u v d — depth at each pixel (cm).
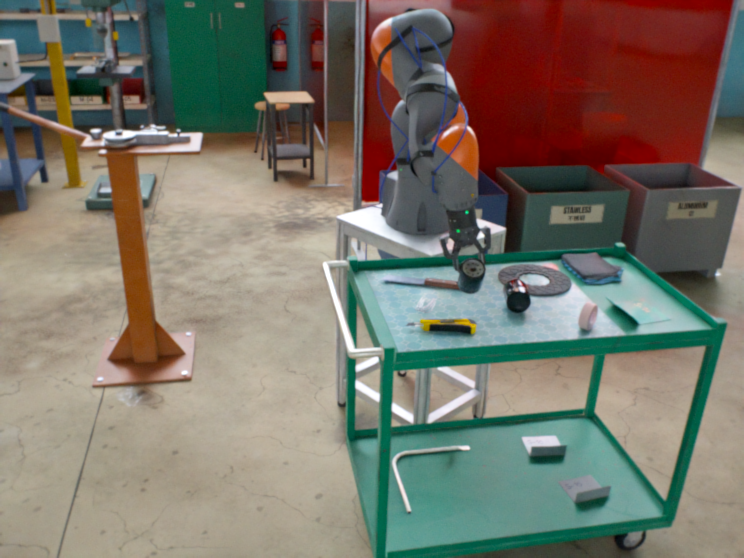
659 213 382.2
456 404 262.0
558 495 216.5
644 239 387.3
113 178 270.7
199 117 685.9
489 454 233.6
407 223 236.8
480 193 400.7
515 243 382.8
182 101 676.7
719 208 388.2
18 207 477.3
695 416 191.5
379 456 176.8
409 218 236.3
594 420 252.4
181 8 642.6
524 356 172.2
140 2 631.0
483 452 234.5
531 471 226.4
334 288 194.1
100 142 270.5
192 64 664.5
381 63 188.4
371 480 220.5
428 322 180.3
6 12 627.5
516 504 212.5
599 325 184.6
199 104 680.8
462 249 230.9
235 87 680.6
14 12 629.2
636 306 195.5
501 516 207.7
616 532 205.1
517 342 175.2
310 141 549.1
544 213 368.9
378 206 261.8
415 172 181.4
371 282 204.8
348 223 246.2
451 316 186.9
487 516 207.6
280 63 708.3
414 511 208.6
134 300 293.0
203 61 665.2
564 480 222.6
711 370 185.6
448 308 191.1
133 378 294.1
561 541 202.2
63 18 624.7
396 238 232.8
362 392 268.0
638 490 219.4
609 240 383.3
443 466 227.5
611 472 226.9
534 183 414.5
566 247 380.0
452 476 223.2
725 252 401.5
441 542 197.8
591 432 246.0
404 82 183.2
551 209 368.6
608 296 201.2
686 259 398.3
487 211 362.2
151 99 689.8
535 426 248.3
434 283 203.0
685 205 383.1
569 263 215.9
